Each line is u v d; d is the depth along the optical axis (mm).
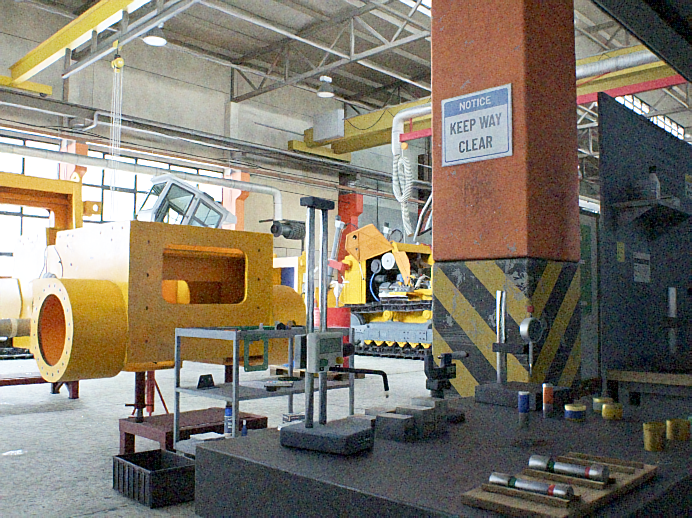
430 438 1157
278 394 4013
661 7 3702
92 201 7905
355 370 1063
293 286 18689
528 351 1565
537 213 2192
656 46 3960
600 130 2448
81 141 19098
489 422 1313
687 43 3901
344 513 853
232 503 1020
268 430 4599
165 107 22318
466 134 2327
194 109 23158
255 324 4988
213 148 23691
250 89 24998
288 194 26203
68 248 4930
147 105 21825
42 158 17962
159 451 3970
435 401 1199
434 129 2433
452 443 1115
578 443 1111
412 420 1149
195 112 23184
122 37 13269
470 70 2332
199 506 1082
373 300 14854
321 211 1135
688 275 3141
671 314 2377
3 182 6998
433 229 2417
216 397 3872
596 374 6340
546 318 2213
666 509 821
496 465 962
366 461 986
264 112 25459
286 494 933
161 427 4349
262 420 4775
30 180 7217
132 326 4260
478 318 2266
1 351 11925
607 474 810
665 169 2950
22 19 18918
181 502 3555
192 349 4581
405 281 13566
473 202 2301
